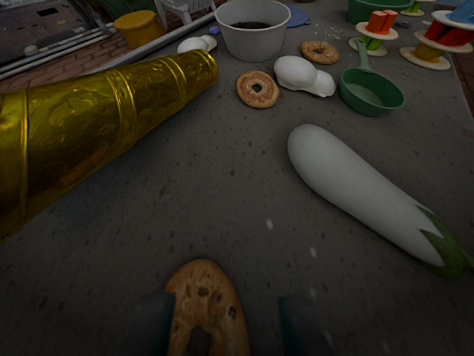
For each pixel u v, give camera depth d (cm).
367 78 30.9
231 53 43.6
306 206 19.1
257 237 17.4
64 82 18.7
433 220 15.3
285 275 15.4
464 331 12.7
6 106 14.2
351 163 18.2
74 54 152.7
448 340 12.5
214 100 32.4
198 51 34.5
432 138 24.0
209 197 20.4
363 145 23.9
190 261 16.4
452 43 31.2
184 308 13.5
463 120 25.7
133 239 17.9
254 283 15.1
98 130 15.9
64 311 14.7
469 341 12.4
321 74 31.3
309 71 30.5
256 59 39.8
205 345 13.0
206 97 33.2
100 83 19.4
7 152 12.0
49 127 14.1
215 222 18.5
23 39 151.0
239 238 17.4
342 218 18.1
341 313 13.7
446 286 14.3
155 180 22.2
